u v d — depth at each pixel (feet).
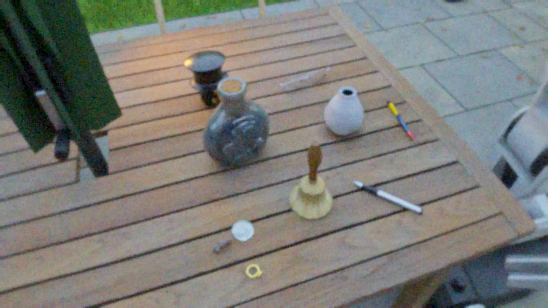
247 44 3.459
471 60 7.488
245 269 1.935
